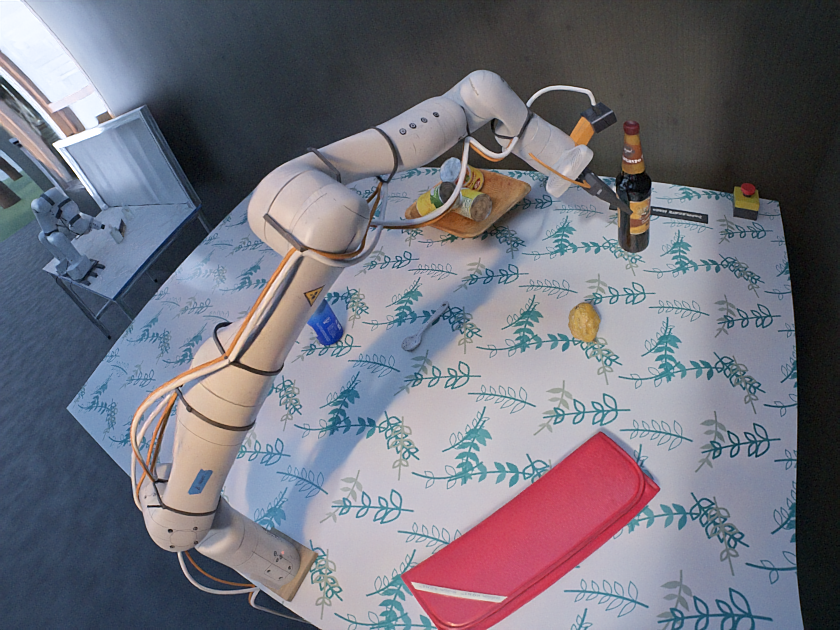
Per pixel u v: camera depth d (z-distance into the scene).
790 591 0.491
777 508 0.564
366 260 1.262
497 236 1.188
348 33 1.279
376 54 1.310
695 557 0.563
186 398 0.440
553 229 1.152
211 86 1.677
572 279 1.020
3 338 3.878
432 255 1.202
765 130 0.955
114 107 2.060
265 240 0.436
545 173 0.691
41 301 4.222
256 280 1.347
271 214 0.410
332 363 1.035
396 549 0.711
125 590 1.640
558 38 1.051
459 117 0.542
